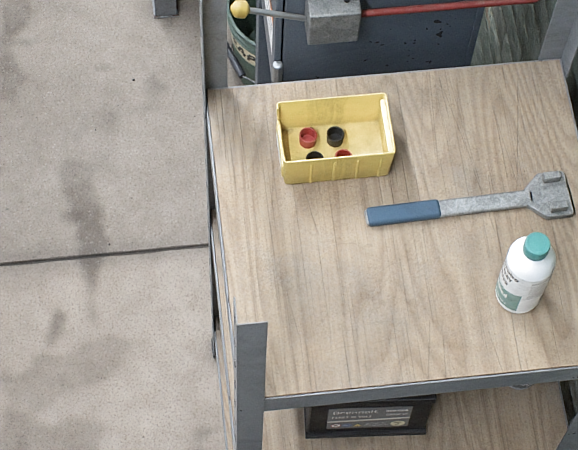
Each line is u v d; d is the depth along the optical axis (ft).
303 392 6.965
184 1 11.845
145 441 10.326
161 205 11.088
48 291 10.776
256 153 7.486
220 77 7.569
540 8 8.551
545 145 7.547
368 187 7.422
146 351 10.603
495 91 7.672
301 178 7.363
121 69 11.569
